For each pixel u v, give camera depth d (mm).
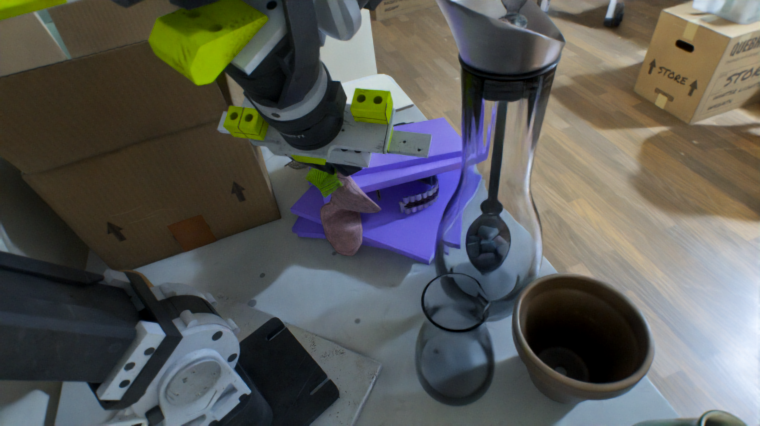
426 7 3089
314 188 643
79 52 697
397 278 541
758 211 1448
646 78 1941
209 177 552
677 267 1334
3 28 545
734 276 1288
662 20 1775
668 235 1424
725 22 1622
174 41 217
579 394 335
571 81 2166
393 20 3013
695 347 1154
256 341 480
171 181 536
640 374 328
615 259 1383
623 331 380
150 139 492
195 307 323
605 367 400
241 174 566
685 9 1742
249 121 355
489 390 429
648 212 1504
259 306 536
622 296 376
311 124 310
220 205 587
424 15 3008
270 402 429
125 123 459
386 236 556
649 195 1559
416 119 789
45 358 224
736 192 1518
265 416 401
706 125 1796
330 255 581
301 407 421
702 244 1382
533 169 1736
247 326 507
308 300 534
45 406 483
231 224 616
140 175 517
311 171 462
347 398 432
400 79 2400
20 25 588
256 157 561
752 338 1152
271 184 698
